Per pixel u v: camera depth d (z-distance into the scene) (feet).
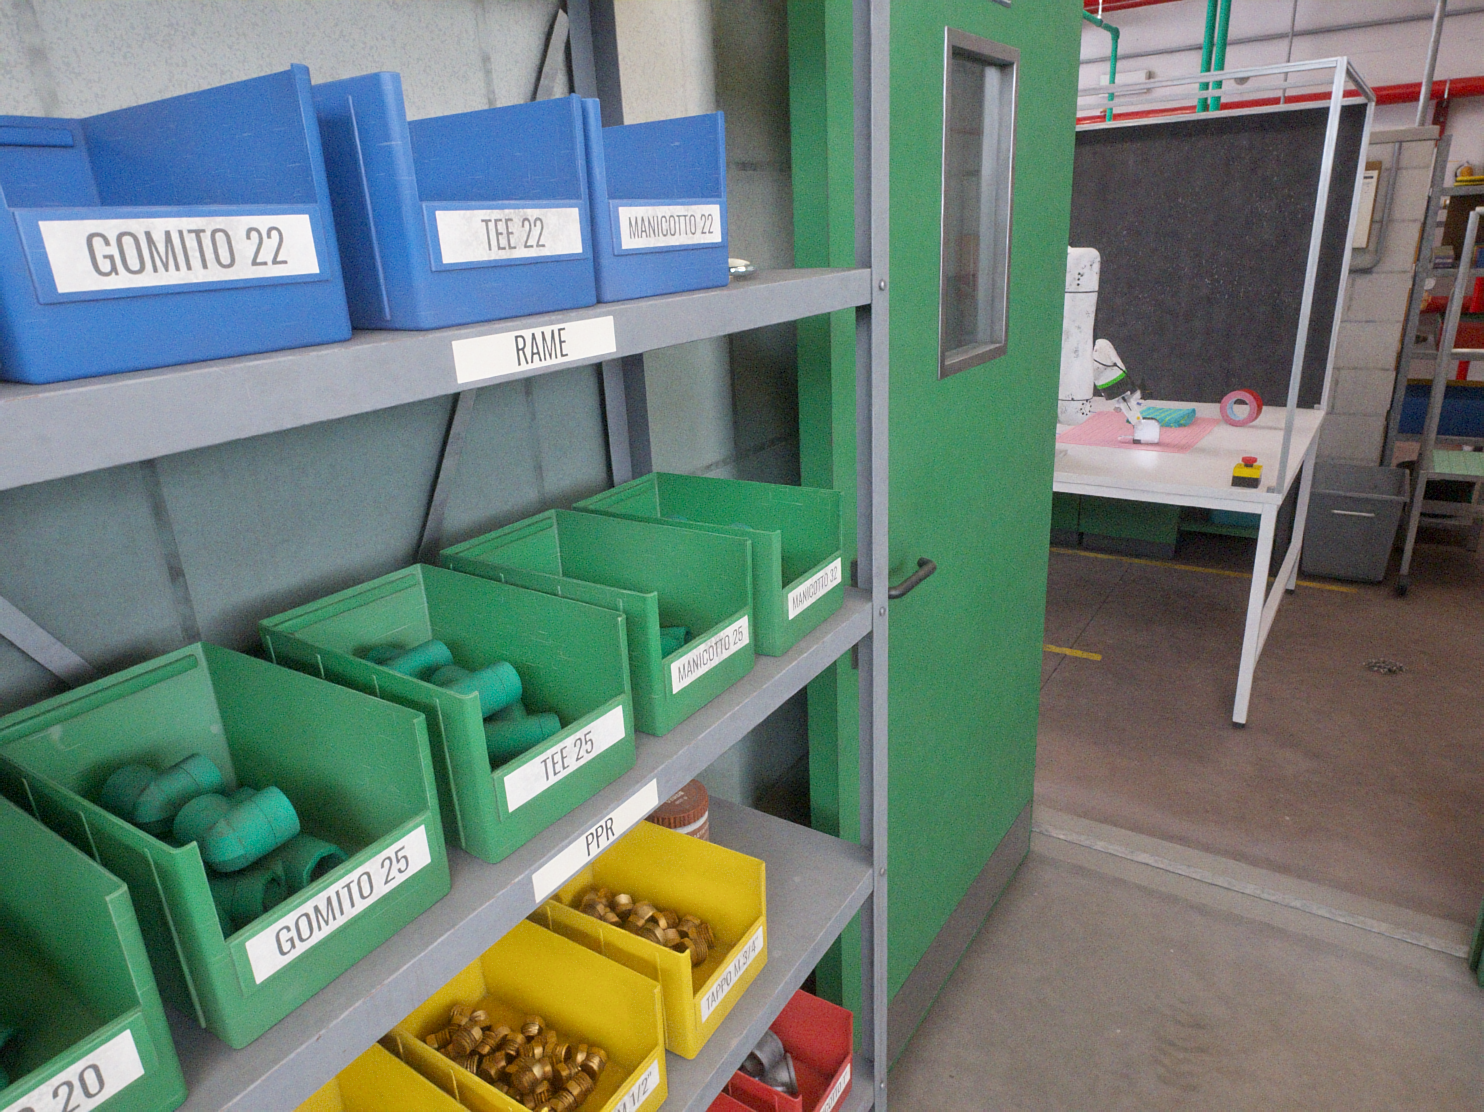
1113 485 9.397
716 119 2.290
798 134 3.673
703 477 3.422
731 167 4.213
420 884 1.865
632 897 3.498
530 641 2.471
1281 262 11.629
